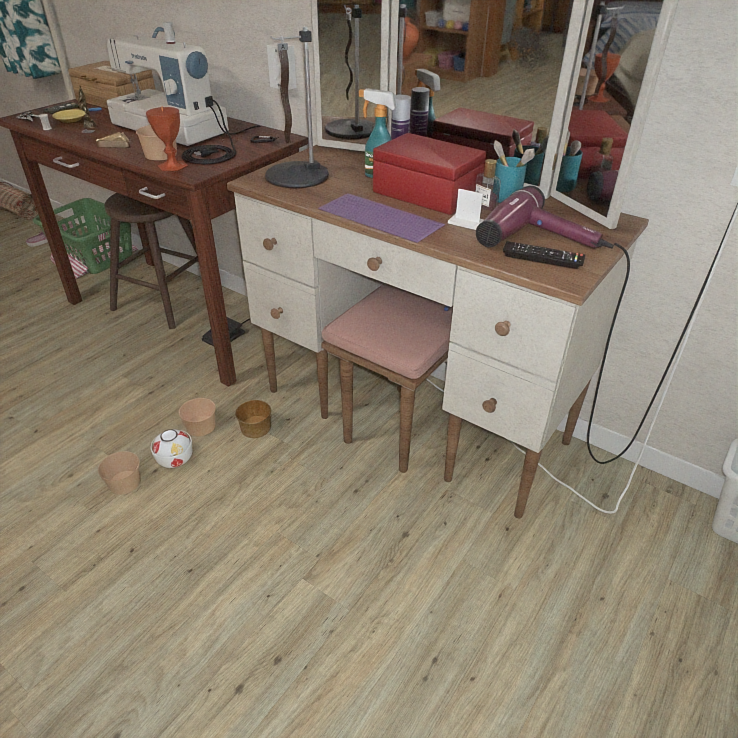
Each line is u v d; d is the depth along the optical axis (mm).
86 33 2427
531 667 1419
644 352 1720
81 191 3048
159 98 2059
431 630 1487
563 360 1366
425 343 1648
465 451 1952
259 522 1734
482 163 1566
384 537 1696
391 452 1947
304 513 1759
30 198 3246
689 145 1400
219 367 2160
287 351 2359
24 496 1802
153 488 1828
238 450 1951
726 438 1706
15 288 2710
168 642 1461
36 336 2428
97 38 2403
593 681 1394
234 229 2501
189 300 2640
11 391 2169
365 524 1730
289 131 1651
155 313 2560
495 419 1558
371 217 1513
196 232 1841
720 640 1471
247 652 1443
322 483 1846
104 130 2062
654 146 1443
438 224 1485
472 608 1532
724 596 1561
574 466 1904
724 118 1335
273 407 2110
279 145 1955
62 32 2511
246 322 2511
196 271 2795
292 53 1896
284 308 1834
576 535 1704
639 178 1498
